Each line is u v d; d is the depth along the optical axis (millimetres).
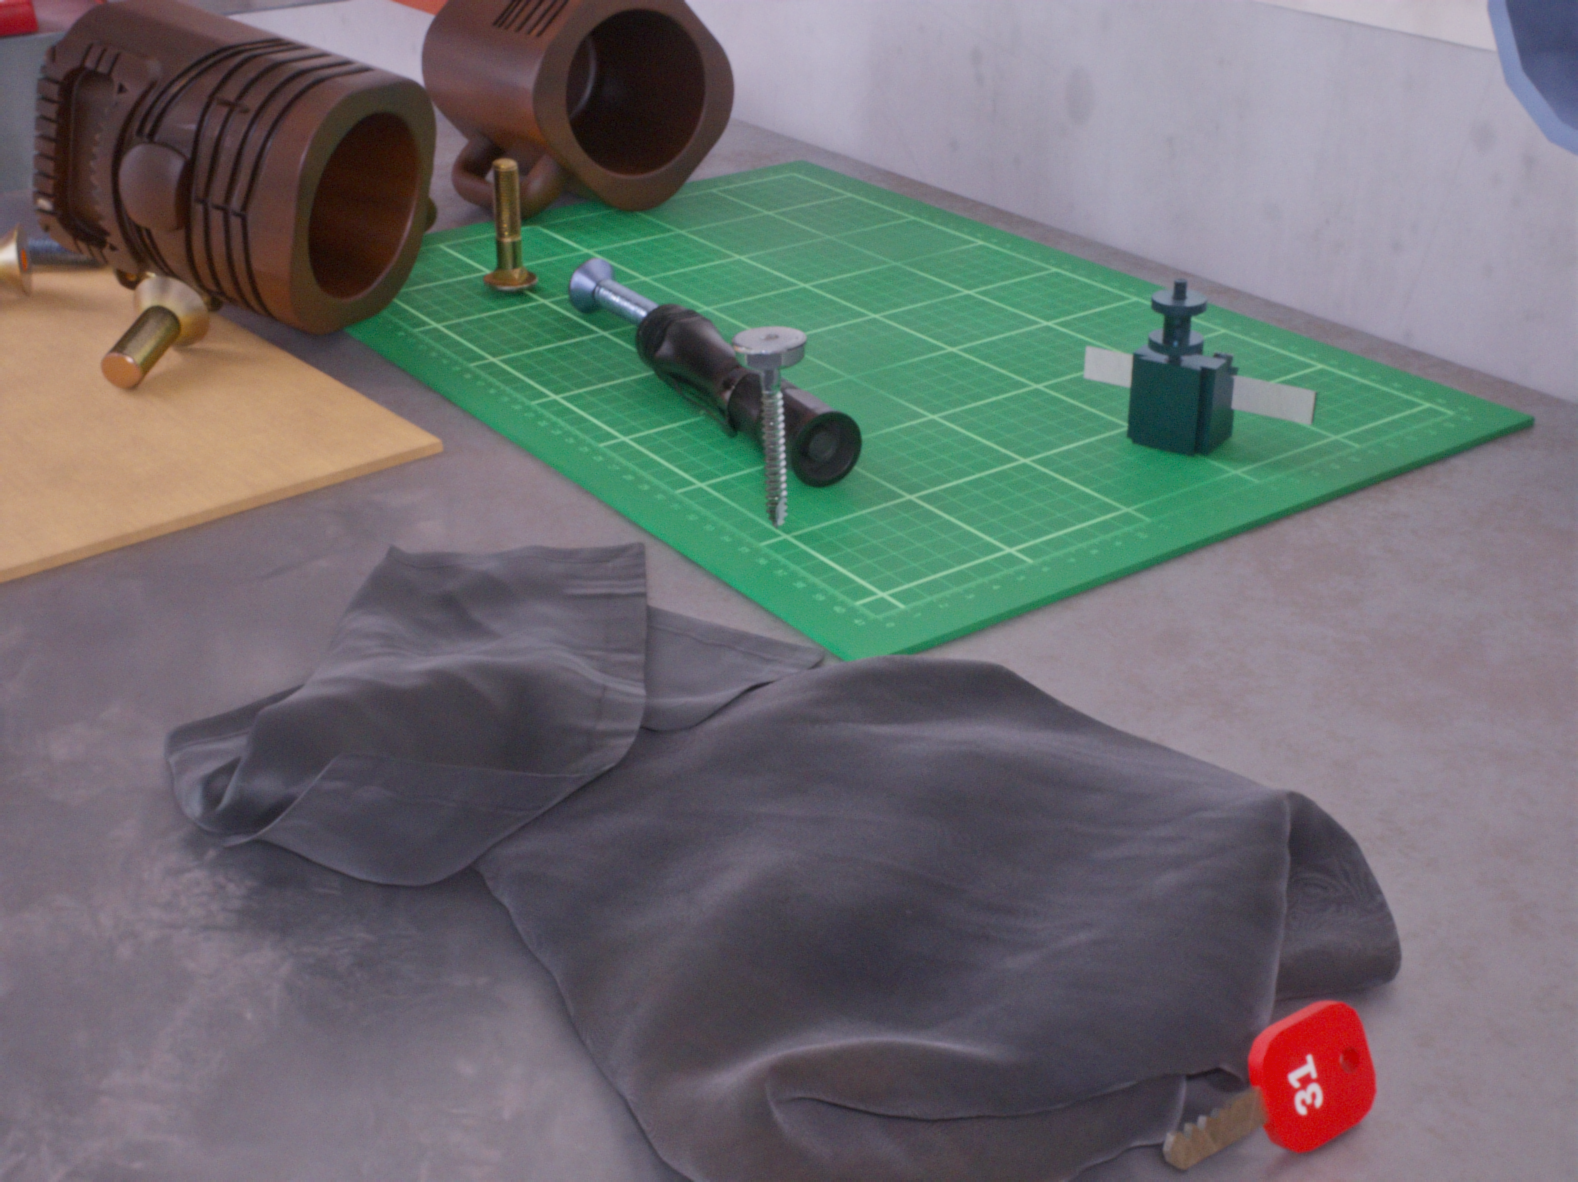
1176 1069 369
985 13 959
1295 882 450
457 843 443
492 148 965
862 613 568
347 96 732
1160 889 417
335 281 798
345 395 726
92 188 765
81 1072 400
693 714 500
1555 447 677
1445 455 670
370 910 448
